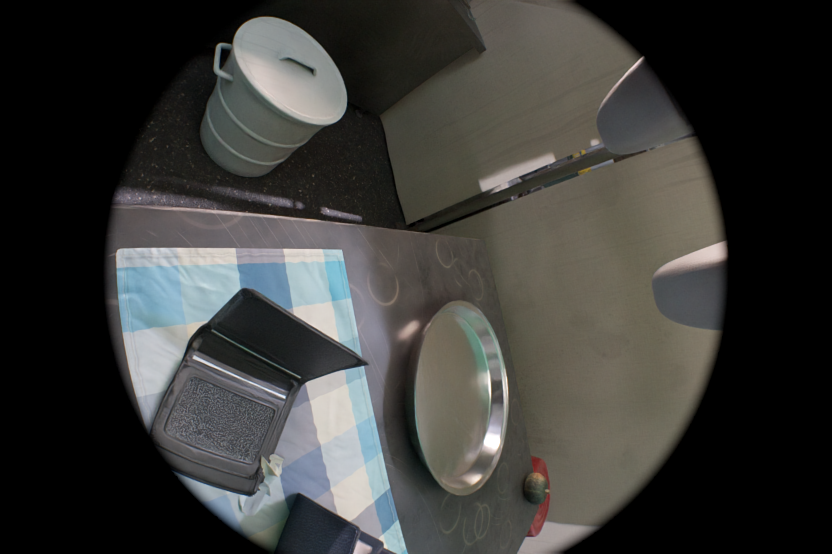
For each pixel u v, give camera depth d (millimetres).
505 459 550
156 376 168
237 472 187
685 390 865
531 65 1142
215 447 181
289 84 691
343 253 336
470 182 1398
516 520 537
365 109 1484
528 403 1271
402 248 431
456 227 1449
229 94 667
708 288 58
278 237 273
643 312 975
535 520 865
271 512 201
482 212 1359
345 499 259
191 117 840
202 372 188
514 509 539
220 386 196
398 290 401
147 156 710
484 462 446
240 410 203
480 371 535
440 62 1251
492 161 1316
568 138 1099
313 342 189
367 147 1590
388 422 331
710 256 59
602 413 1067
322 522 188
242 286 235
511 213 1265
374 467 297
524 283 1244
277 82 663
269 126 731
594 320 1088
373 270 370
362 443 293
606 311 1056
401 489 320
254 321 177
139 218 178
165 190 750
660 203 901
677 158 852
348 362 205
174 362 180
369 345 336
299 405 250
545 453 1210
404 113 1608
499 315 683
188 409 175
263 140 781
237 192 942
